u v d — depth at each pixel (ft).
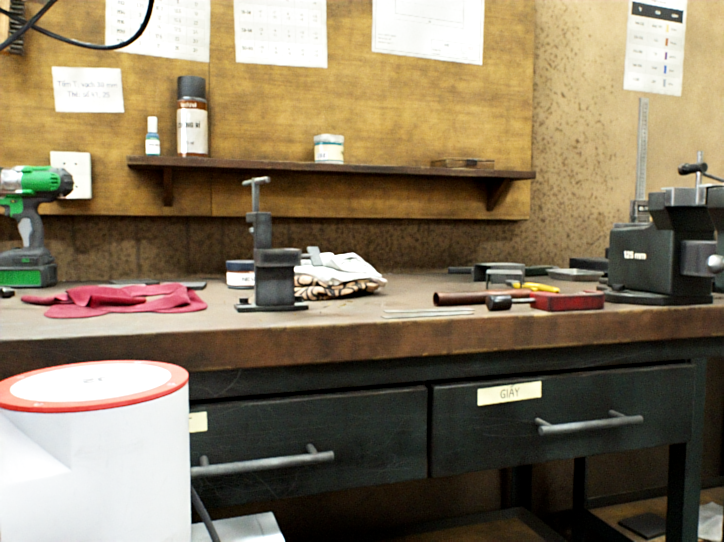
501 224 5.369
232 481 2.393
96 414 1.114
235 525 2.074
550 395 2.844
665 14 5.755
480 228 5.306
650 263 3.106
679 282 2.999
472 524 5.135
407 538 4.726
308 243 4.825
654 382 3.038
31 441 1.100
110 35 4.156
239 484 2.403
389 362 2.635
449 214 5.077
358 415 2.543
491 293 3.053
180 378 1.305
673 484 4.286
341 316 2.621
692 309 3.030
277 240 4.744
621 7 5.600
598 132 5.623
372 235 4.991
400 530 5.027
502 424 2.772
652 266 3.094
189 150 4.127
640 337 2.939
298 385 2.512
